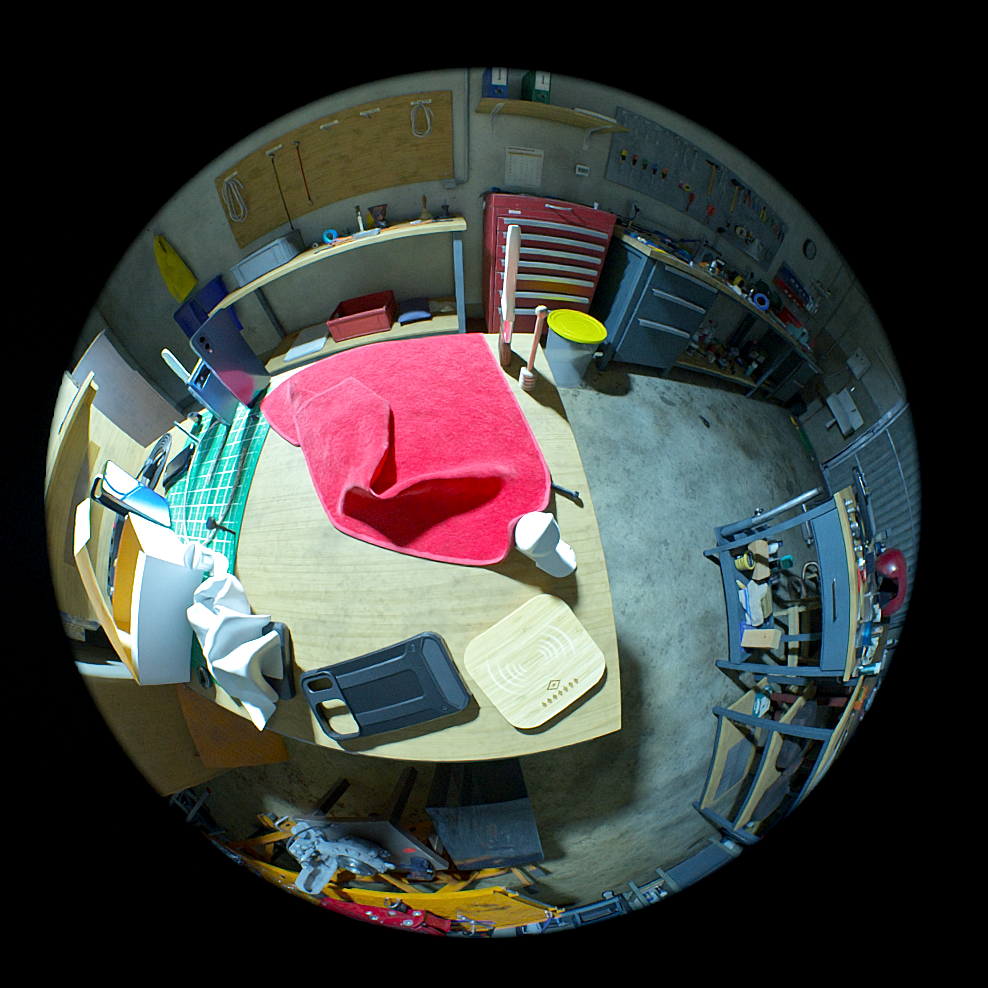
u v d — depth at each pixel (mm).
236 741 460
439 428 269
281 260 642
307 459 255
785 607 881
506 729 168
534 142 364
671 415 1368
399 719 160
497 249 845
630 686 840
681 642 896
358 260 1039
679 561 1039
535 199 583
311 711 163
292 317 1267
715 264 598
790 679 458
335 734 154
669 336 1117
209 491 240
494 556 221
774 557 907
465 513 236
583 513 239
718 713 668
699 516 1123
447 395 286
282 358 1258
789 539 1058
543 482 243
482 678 178
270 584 206
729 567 857
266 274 667
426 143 352
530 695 173
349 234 752
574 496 238
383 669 175
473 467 237
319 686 174
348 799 571
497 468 242
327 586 210
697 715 730
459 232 721
